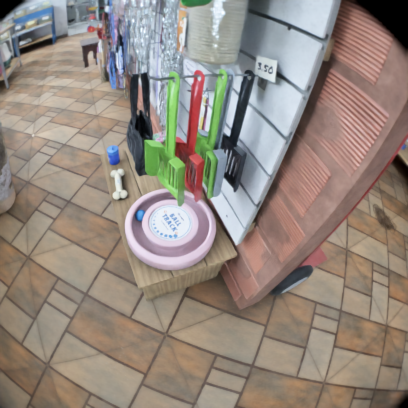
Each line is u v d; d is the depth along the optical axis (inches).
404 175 66.68
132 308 36.76
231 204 27.08
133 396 29.06
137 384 30.21
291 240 21.32
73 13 178.11
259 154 19.55
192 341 34.75
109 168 38.30
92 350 32.23
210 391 30.49
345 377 31.17
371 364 32.06
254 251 28.48
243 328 36.37
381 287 41.37
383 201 56.24
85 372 30.08
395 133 9.82
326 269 43.12
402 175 66.31
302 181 17.86
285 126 15.52
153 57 33.97
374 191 57.93
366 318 37.52
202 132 20.06
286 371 32.44
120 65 50.72
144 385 30.25
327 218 16.54
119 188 34.83
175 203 32.82
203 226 33.54
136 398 28.93
